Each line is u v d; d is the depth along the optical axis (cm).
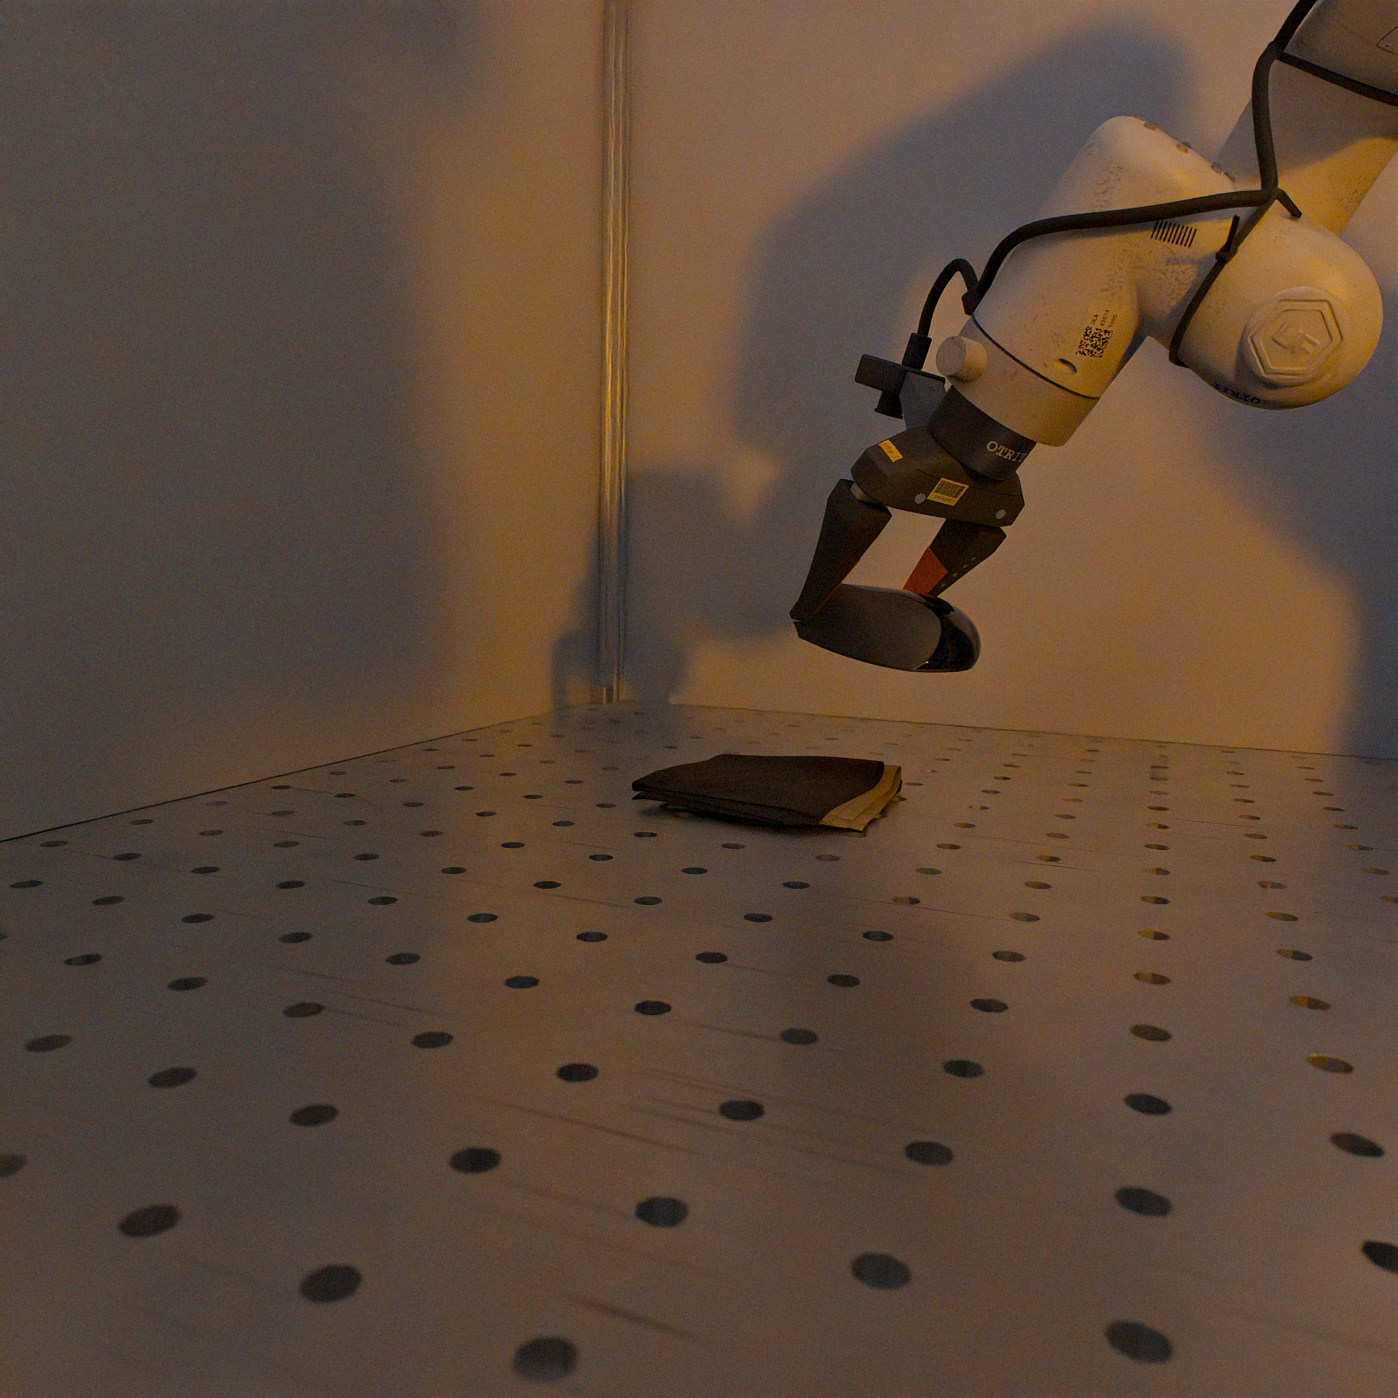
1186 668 91.9
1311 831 62.5
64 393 56.2
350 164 74.1
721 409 105.6
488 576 92.5
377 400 78.2
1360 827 63.7
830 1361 20.4
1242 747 91.0
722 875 51.5
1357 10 45.9
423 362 82.6
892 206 97.3
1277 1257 23.8
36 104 53.8
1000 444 54.3
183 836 56.5
